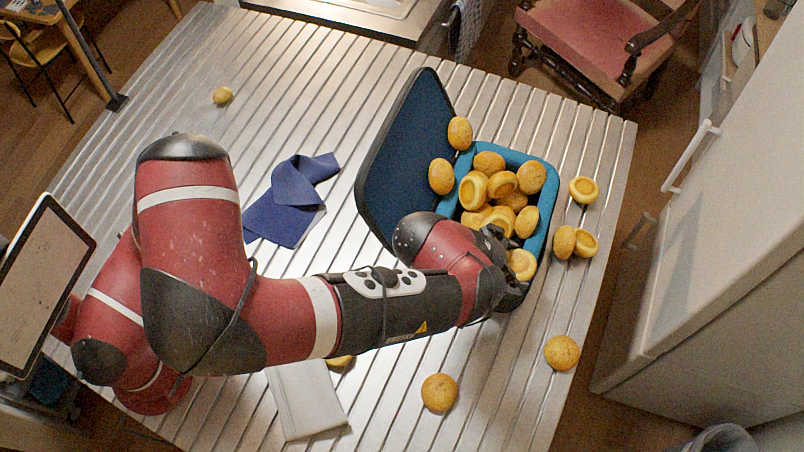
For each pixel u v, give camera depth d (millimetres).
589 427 1814
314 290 541
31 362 674
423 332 632
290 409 993
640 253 1801
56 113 2647
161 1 3062
